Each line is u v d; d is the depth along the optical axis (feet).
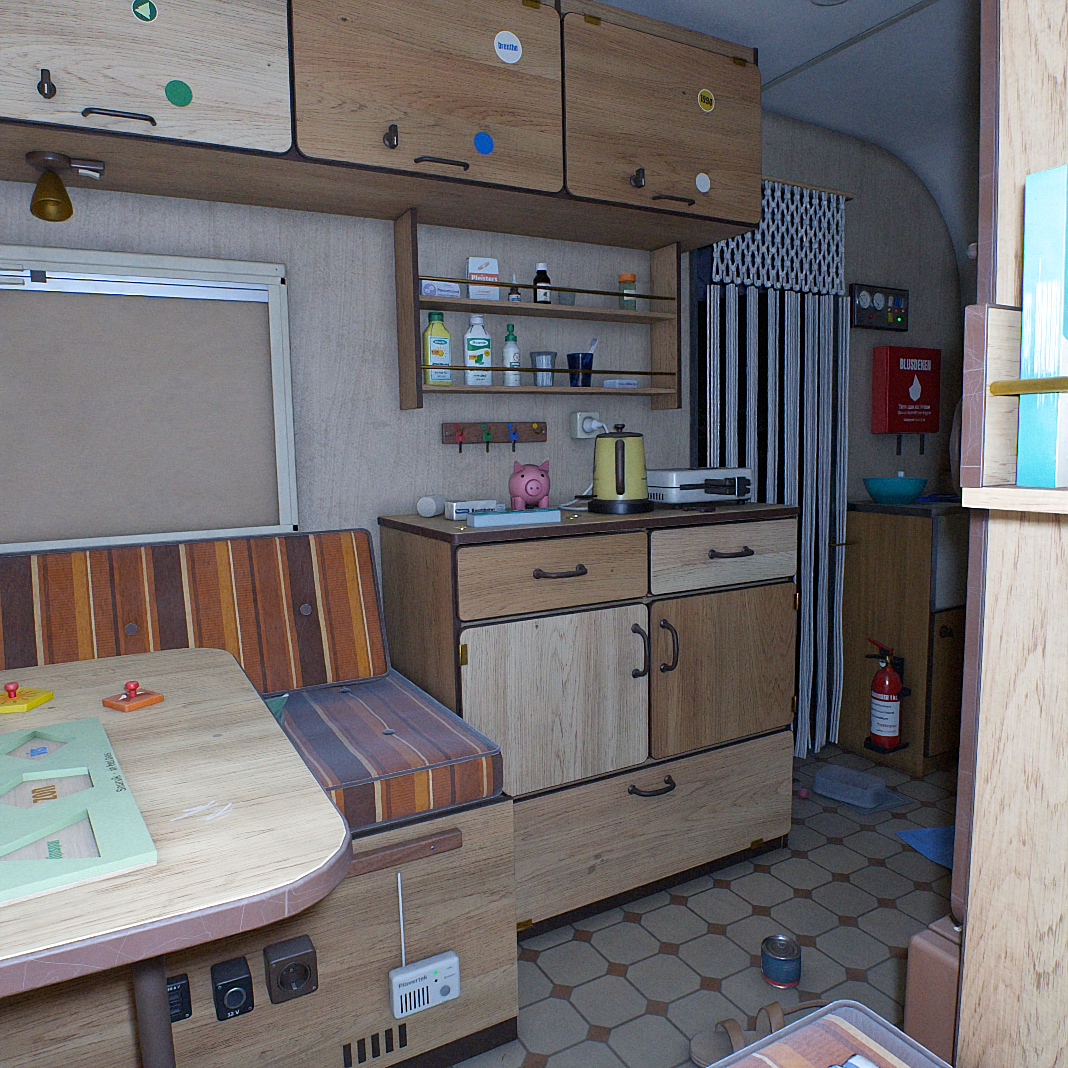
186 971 3.469
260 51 4.319
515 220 5.877
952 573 7.486
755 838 6.161
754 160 6.076
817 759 8.175
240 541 4.976
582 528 5.120
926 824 6.719
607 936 5.312
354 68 4.573
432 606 5.106
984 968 1.934
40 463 4.730
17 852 1.593
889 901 5.609
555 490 6.678
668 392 6.705
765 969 4.800
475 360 5.995
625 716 5.440
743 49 6.010
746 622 5.908
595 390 6.354
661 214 5.790
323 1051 3.813
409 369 5.723
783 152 7.579
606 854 5.466
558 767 5.211
